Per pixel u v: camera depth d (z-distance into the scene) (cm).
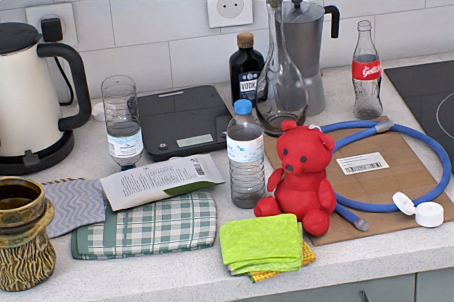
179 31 200.6
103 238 162.6
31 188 153.8
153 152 181.2
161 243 160.8
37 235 150.3
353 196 169.7
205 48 203.2
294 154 156.7
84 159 185.3
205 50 203.4
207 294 154.8
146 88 205.3
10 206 157.0
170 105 195.3
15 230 148.9
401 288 165.6
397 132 186.0
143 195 168.0
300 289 157.2
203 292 154.5
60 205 172.4
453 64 206.5
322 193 159.8
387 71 205.6
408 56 211.4
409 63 209.3
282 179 165.4
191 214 166.8
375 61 186.2
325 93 200.8
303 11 186.0
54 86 201.9
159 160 182.3
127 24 198.1
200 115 191.3
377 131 184.4
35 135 180.8
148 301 153.7
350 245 159.2
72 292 153.6
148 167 172.2
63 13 193.8
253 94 195.6
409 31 208.7
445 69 204.9
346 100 197.9
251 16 200.3
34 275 153.8
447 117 189.1
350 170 176.3
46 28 192.1
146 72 203.6
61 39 193.7
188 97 197.5
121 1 195.7
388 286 164.9
